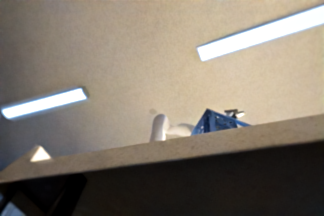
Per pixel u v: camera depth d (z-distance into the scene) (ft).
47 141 9.715
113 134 8.815
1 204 1.588
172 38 6.245
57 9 6.265
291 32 5.491
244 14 5.598
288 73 6.297
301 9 5.333
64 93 7.757
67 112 8.518
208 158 1.310
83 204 1.856
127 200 1.712
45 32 6.732
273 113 7.131
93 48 6.798
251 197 1.459
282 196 1.406
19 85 8.113
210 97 7.157
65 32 6.633
